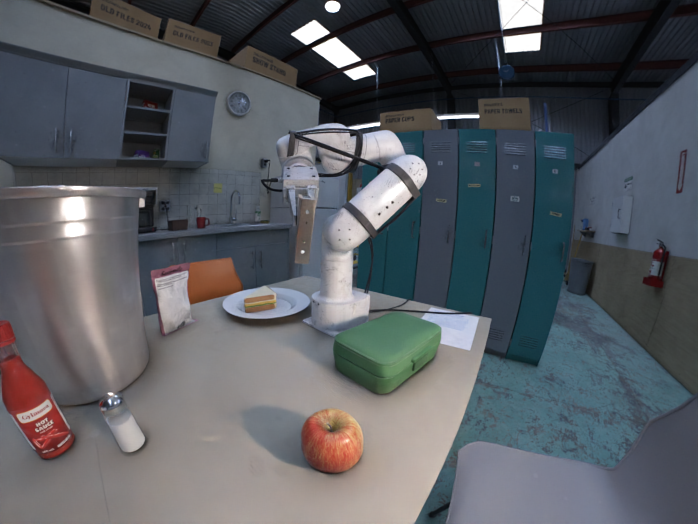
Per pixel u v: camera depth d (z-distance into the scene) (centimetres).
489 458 45.8
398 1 326.0
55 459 14.1
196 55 159.8
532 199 141.7
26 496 9.8
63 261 18.9
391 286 226.2
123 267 29.0
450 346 54.9
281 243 242.4
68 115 84.7
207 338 51.7
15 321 15.5
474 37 391.8
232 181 239.0
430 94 703.7
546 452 79.3
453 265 188.5
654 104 138.5
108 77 95.7
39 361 17.8
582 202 435.3
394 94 773.6
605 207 297.0
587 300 318.1
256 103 233.7
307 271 269.4
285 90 258.4
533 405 114.2
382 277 230.5
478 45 424.7
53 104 75.8
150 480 16.7
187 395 32.3
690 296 102.0
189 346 46.9
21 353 16.6
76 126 90.7
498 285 168.0
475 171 163.9
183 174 192.8
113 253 26.4
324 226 51.4
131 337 31.1
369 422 32.2
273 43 503.8
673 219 127.7
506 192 152.8
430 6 339.5
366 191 47.2
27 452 13.2
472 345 54.9
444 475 79.6
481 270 175.0
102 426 20.8
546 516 28.6
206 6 311.8
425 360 44.4
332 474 23.0
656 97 133.1
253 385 38.4
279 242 240.1
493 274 169.4
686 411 20.8
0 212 12.6
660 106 130.2
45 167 94.4
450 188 178.9
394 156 55.3
